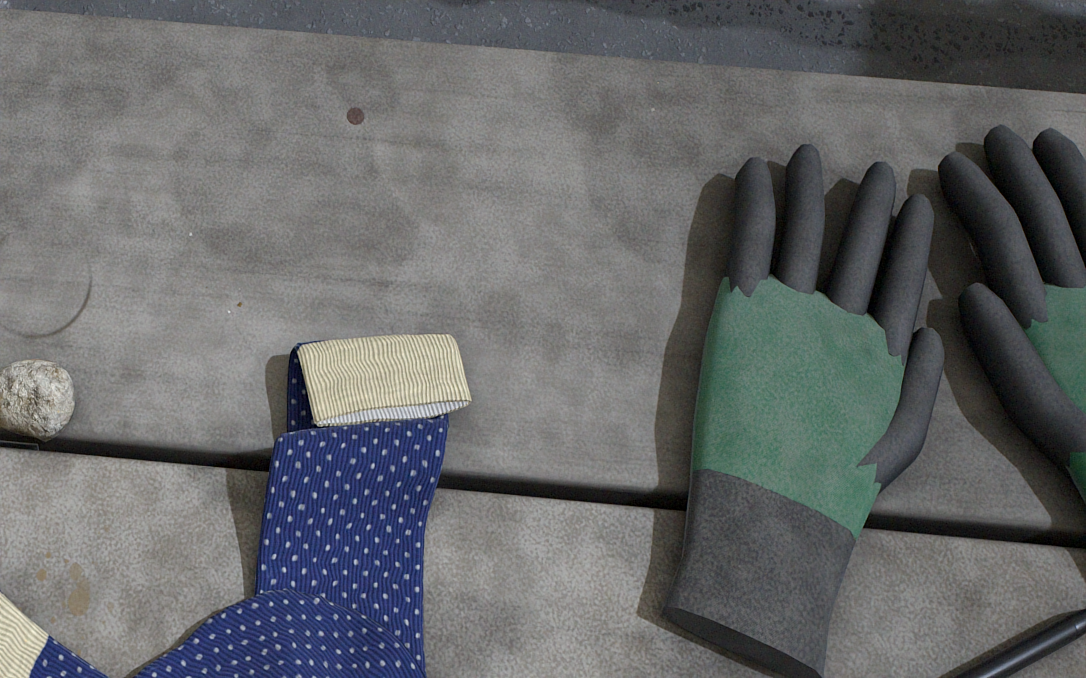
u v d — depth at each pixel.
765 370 0.663
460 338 0.704
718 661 0.641
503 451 0.681
